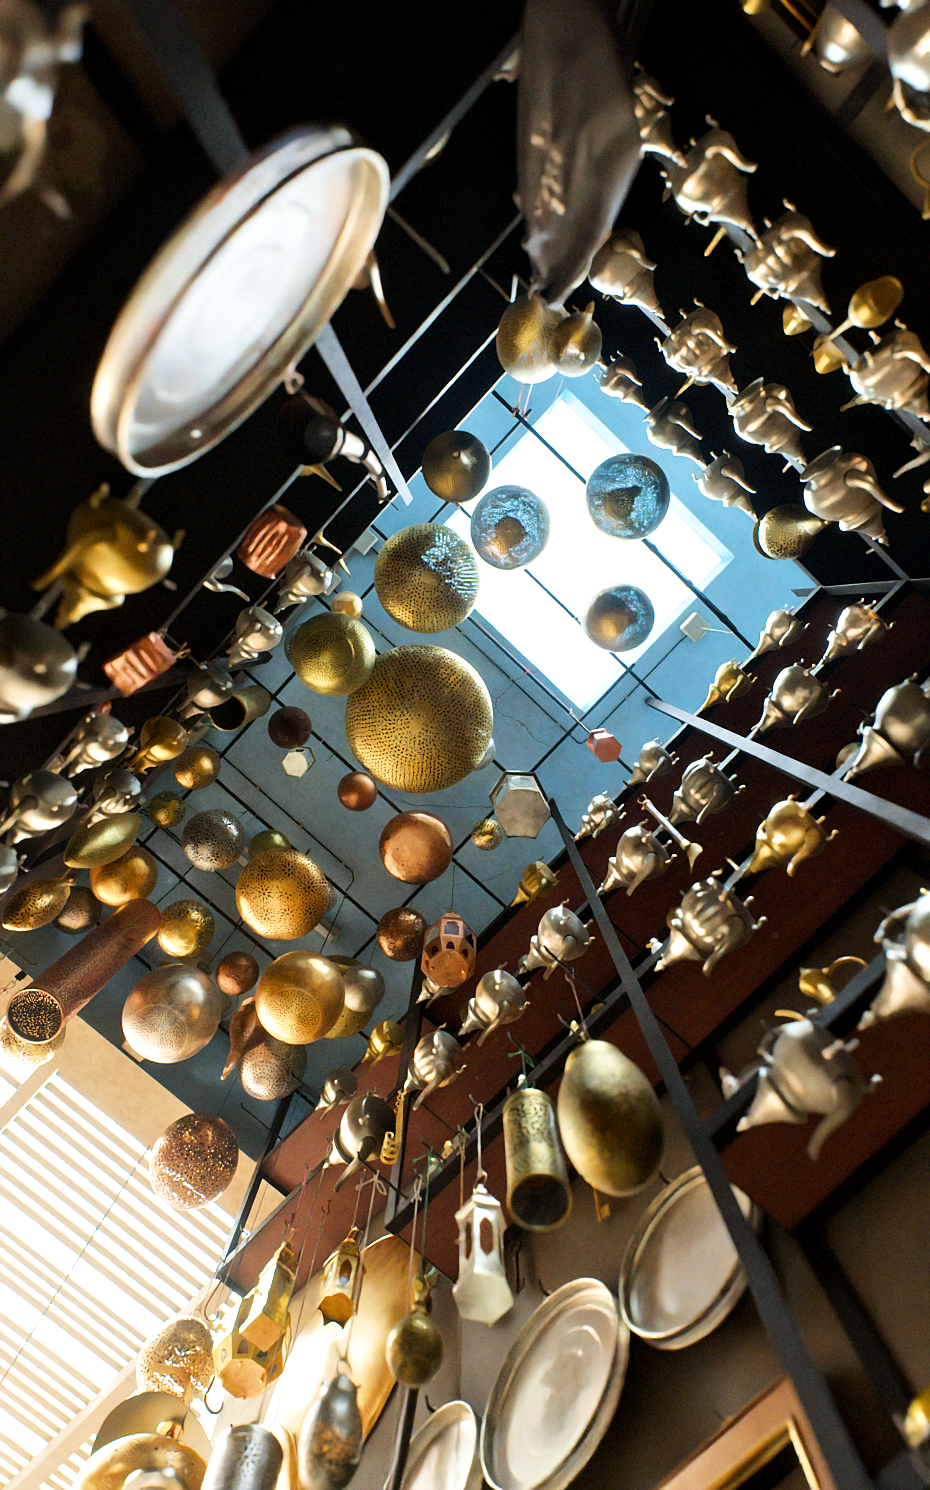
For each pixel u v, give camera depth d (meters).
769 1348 0.992
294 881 2.455
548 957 1.822
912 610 1.840
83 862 1.872
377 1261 1.858
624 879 1.788
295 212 0.639
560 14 0.658
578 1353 1.202
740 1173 1.044
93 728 1.308
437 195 1.286
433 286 1.303
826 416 1.771
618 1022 1.499
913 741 1.265
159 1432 1.593
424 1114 2.078
